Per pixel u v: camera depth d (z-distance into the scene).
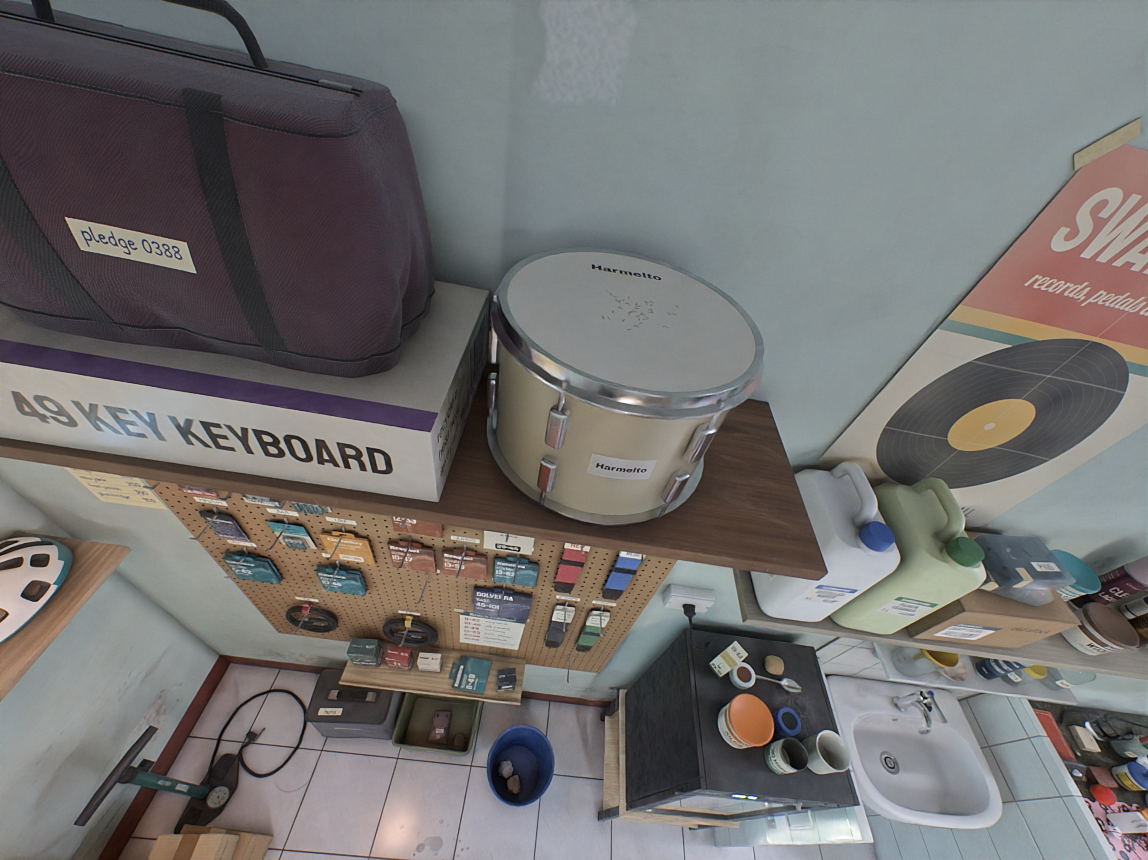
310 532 1.040
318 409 0.382
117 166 0.291
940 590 0.691
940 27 0.385
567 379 0.350
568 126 0.454
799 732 1.134
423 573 1.157
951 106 0.423
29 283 0.339
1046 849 1.336
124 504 1.042
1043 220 0.487
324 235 0.316
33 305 0.358
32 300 0.353
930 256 0.524
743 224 0.511
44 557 0.959
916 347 0.613
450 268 0.572
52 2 0.410
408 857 1.638
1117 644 0.835
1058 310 0.560
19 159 0.284
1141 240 0.495
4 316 0.389
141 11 0.410
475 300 0.545
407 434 0.391
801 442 0.758
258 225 0.311
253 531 1.053
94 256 0.322
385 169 0.342
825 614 0.784
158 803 1.616
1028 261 0.519
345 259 0.329
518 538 0.955
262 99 0.283
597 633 1.333
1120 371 0.619
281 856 1.582
